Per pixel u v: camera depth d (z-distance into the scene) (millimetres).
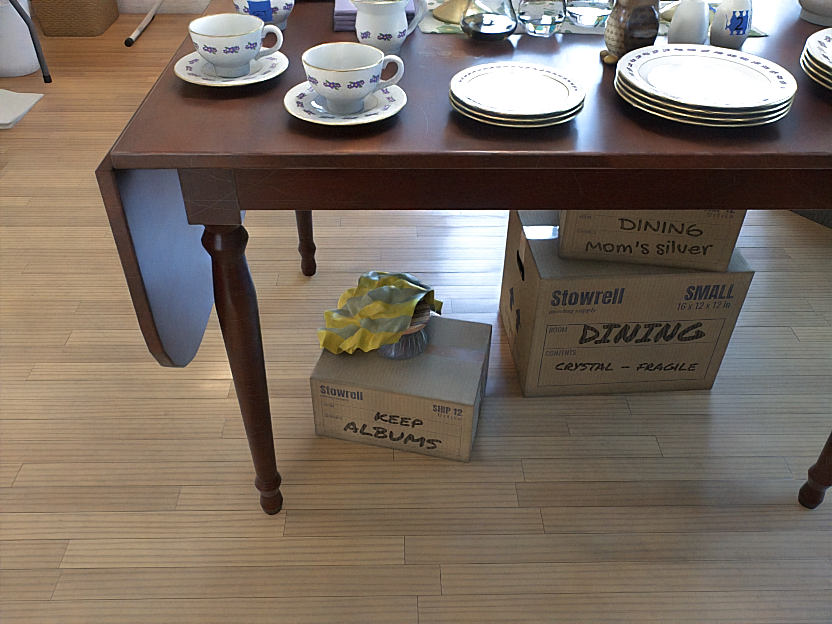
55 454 1417
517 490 1362
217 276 979
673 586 1212
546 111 793
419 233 2055
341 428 1429
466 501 1341
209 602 1181
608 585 1212
